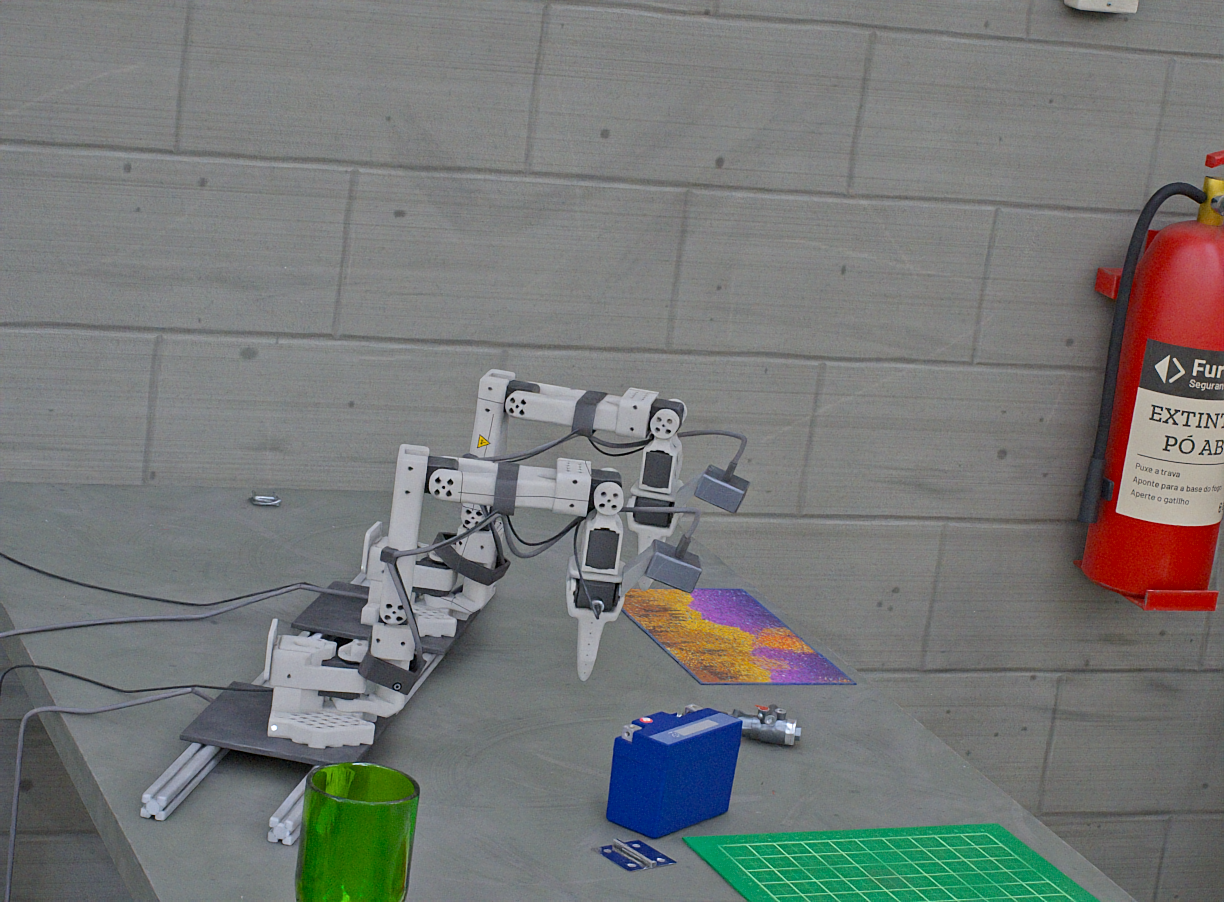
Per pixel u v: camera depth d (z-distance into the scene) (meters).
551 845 2.502
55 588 2.970
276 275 3.436
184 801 2.493
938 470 3.803
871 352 3.723
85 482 3.428
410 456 2.552
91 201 3.339
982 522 3.847
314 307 3.462
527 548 3.299
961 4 3.630
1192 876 4.120
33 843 3.532
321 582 3.094
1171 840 4.091
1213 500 3.755
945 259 3.721
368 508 3.369
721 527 3.721
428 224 3.480
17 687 3.336
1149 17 3.722
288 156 3.401
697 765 2.559
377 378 3.513
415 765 2.637
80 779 2.566
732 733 2.589
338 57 3.388
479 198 3.492
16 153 3.296
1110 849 4.061
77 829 3.545
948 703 3.907
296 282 3.446
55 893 3.559
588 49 3.486
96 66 3.298
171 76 3.330
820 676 3.003
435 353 3.528
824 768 2.759
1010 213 3.734
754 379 3.679
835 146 3.627
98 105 3.311
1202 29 3.752
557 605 3.120
